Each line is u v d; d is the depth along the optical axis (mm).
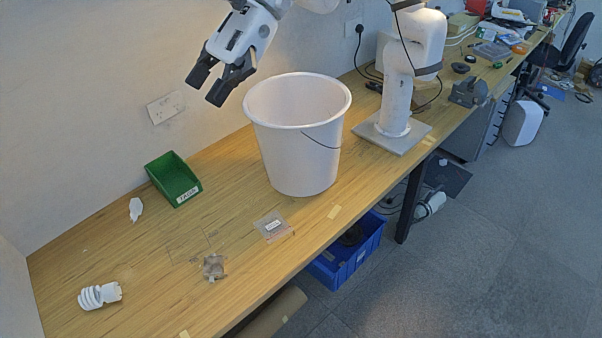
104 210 912
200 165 1040
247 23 462
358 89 1346
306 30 1175
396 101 986
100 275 745
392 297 1429
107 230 854
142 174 977
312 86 922
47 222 802
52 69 650
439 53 832
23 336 532
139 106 867
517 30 1880
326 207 881
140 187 979
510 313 1303
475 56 1579
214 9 883
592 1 2634
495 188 1878
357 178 956
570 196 1776
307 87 928
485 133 1798
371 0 1346
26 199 729
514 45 1652
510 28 1905
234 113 1131
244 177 986
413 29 810
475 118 1784
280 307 1325
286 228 828
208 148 1104
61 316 656
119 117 838
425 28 783
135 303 689
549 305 1297
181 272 751
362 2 1312
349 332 1324
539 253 1512
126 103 834
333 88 880
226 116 1112
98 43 703
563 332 1191
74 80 702
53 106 691
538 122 1993
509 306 1328
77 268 759
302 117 994
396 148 1027
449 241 1628
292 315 1360
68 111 725
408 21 809
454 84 1222
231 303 689
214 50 492
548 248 1527
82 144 792
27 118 653
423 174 1303
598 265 1404
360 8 1323
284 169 837
